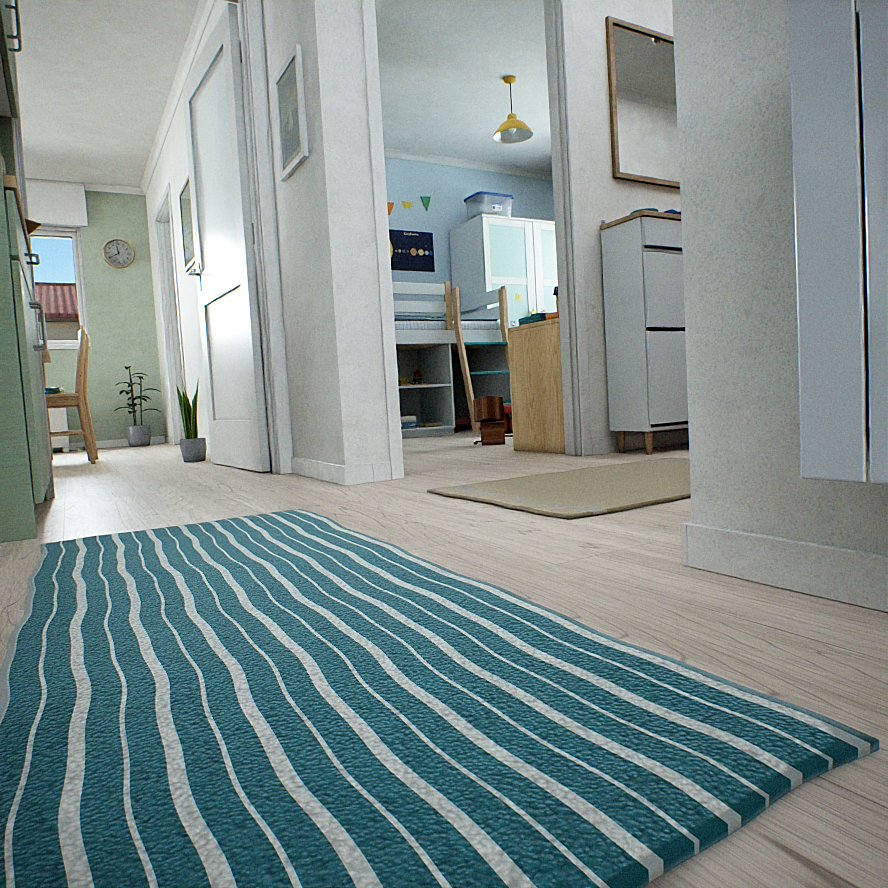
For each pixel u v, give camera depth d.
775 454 0.915
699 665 0.681
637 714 0.574
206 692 0.671
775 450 0.914
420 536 1.407
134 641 0.834
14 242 1.612
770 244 0.893
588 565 1.096
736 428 0.965
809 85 0.734
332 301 2.324
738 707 0.566
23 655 0.791
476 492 1.937
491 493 1.911
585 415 2.882
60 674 0.728
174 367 6.043
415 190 6.000
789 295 0.877
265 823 0.452
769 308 0.903
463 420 5.674
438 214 6.126
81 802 0.484
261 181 2.767
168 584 1.106
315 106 2.308
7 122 2.286
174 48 3.959
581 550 1.201
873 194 0.687
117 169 5.867
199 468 3.401
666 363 2.763
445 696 0.633
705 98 0.959
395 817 0.452
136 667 0.746
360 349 2.367
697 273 1.000
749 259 0.923
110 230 6.307
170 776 0.517
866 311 0.760
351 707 0.621
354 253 2.342
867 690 0.601
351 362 2.351
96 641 0.839
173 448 5.474
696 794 0.449
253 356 2.891
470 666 0.700
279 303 2.825
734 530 0.977
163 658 0.769
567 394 2.916
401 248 5.949
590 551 1.190
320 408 2.528
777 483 0.916
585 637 0.751
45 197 5.984
